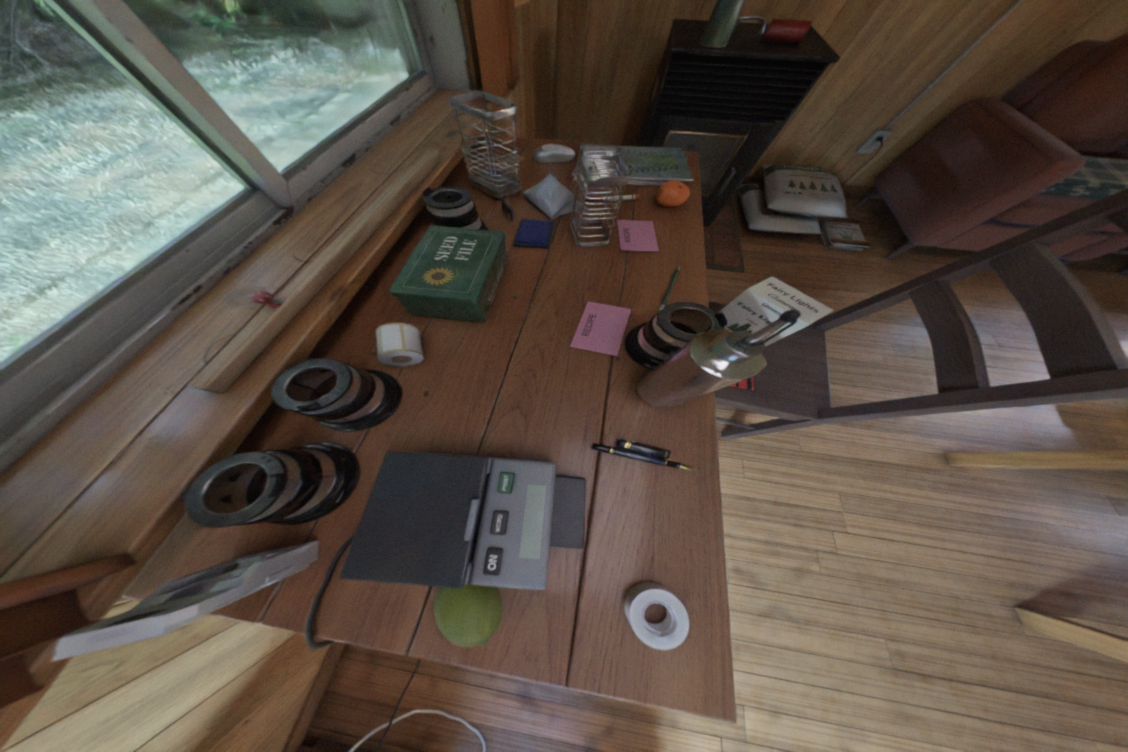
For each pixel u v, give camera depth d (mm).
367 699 736
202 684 425
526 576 233
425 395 401
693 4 1255
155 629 184
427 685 748
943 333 541
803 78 1030
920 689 754
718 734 711
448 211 488
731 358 245
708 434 377
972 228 1342
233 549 308
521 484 268
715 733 711
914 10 1185
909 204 1508
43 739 280
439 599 251
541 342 448
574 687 258
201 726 440
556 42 1433
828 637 804
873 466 1040
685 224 604
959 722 725
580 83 1573
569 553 309
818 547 912
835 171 1801
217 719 464
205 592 241
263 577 245
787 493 991
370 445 365
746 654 785
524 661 266
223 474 284
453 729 711
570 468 353
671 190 595
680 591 293
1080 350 385
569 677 262
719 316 364
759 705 736
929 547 915
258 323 337
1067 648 797
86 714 306
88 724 310
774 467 1035
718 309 842
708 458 361
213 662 434
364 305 483
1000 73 1314
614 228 595
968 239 1393
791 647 792
